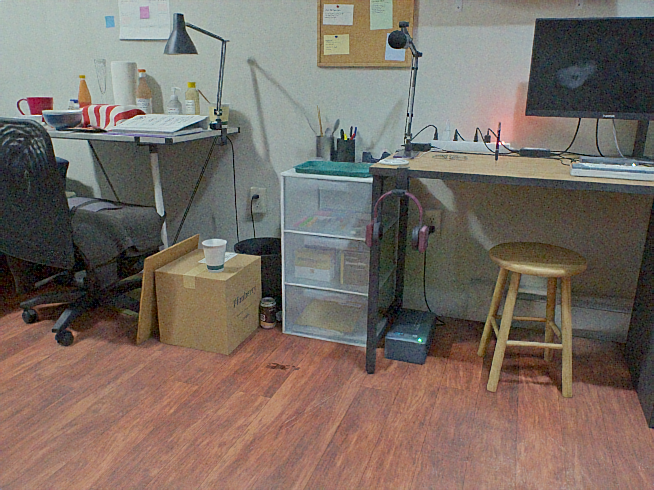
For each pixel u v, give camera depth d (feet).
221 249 6.563
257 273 7.249
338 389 5.988
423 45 7.014
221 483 4.571
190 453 4.931
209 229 8.871
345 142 7.373
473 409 5.658
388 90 7.316
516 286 5.735
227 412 5.545
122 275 7.112
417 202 5.336
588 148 6.703
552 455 4.974
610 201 6.783
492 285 7.422
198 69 8.158
